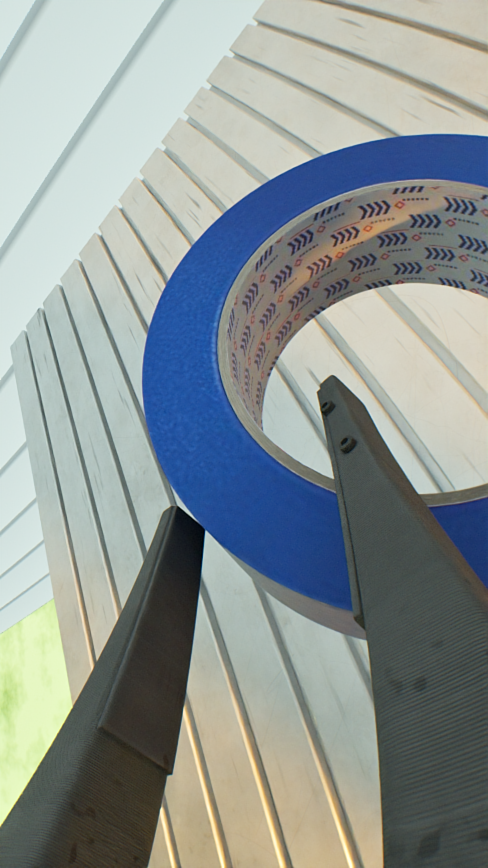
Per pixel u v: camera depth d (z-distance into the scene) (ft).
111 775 0.197
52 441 2.308
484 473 0.811
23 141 2.435
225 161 1.827
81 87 2.278
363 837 0.713
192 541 0.348
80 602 1.788
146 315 1.998
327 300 0.447
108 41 2.139
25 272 2.945
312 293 0.438
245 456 0.310
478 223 0.313
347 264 0.417
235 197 1.729
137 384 1.918
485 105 0.953
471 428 0.861
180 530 0.349
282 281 0.417
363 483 0.187
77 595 1.809
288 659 1.073
